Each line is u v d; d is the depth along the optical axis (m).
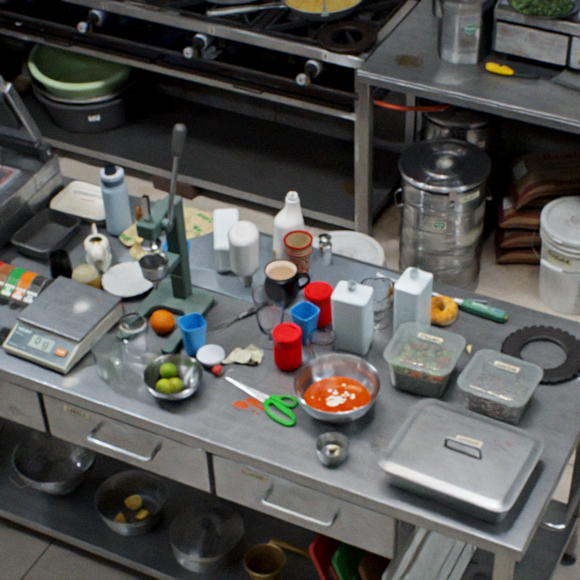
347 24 4.740
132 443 3.317
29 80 6.149
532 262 5.030
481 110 4.393
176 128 3.172
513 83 4.435
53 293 3.480
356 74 4.648
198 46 4.852
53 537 4.101
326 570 3.444
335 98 4.841
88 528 3.836
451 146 4.719
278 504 3.199
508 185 4.909
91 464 3.866
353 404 3.203
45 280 3.519
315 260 3.667
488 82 4.443
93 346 3.425
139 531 3.786
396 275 3.611
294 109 5.589
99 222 3.808
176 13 4.875
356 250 4.586
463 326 3.454
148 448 3.299
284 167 5.382
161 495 3.873
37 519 3.865
